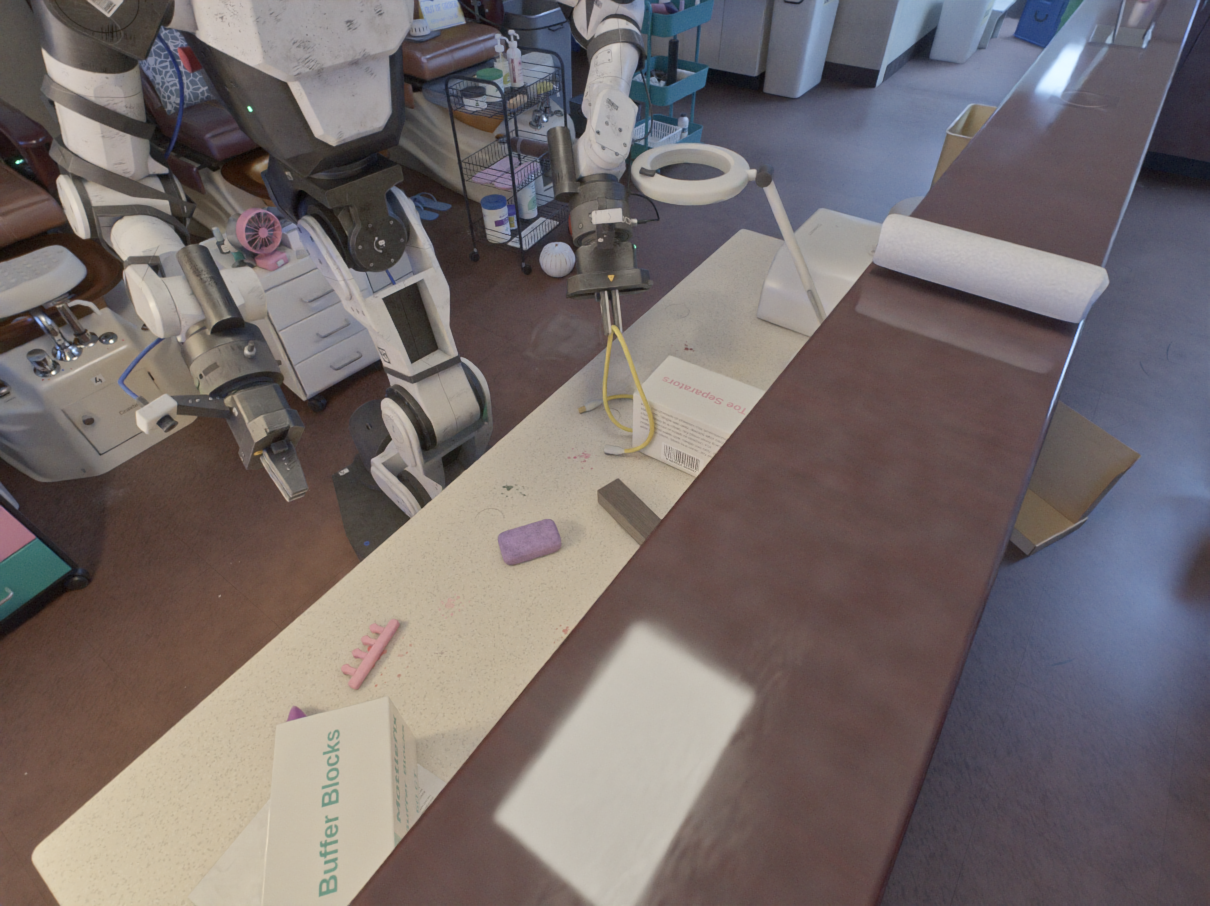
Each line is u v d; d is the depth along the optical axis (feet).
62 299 5.832
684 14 9.276
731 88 13.911
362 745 2.024
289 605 5.425
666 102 9.920
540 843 0.810
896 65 14.255
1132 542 5.663
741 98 13.477
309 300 6.153
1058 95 2.555
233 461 6.593
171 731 2.462
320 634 2.728
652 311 4.299
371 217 3.294
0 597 4.970
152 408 2.214
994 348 1.468
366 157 3.169
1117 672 4.864
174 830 2.228
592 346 7.770
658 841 0.808
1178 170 10.557
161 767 2.373
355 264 3.469
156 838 2.213
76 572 5.510
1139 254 8.918
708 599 1.042
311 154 2.876
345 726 2.066
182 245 2.666
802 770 0.861
